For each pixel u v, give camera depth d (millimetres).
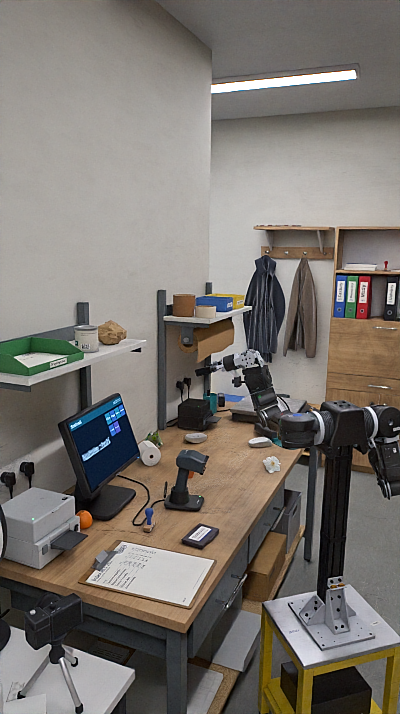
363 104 3836
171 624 1304
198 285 2916
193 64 2607
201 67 2693
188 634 1387
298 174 4220
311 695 1695
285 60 2937
